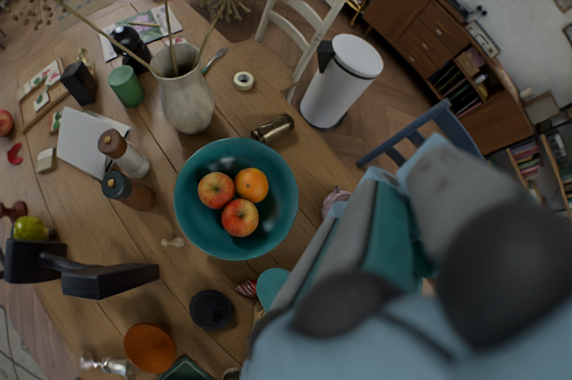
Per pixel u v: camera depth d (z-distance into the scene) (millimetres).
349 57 897
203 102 403
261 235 451
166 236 433
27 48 994
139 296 388
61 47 439
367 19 1682
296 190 436
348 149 1486
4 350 537
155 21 537
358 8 1695
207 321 394
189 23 570
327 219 70
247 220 387
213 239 422
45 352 682
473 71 1308
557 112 866
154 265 389
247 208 396
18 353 586
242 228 381
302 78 1539
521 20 854
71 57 444
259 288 93
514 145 1345
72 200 386
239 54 580
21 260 222
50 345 711
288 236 498
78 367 739
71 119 360
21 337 637
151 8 552
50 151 375
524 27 870
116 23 502
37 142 376
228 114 529
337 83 1024
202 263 440
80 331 323
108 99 457
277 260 480
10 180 331
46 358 671
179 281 419
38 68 403
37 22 86
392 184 56
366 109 1622
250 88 561
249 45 954
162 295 402
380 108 1667
